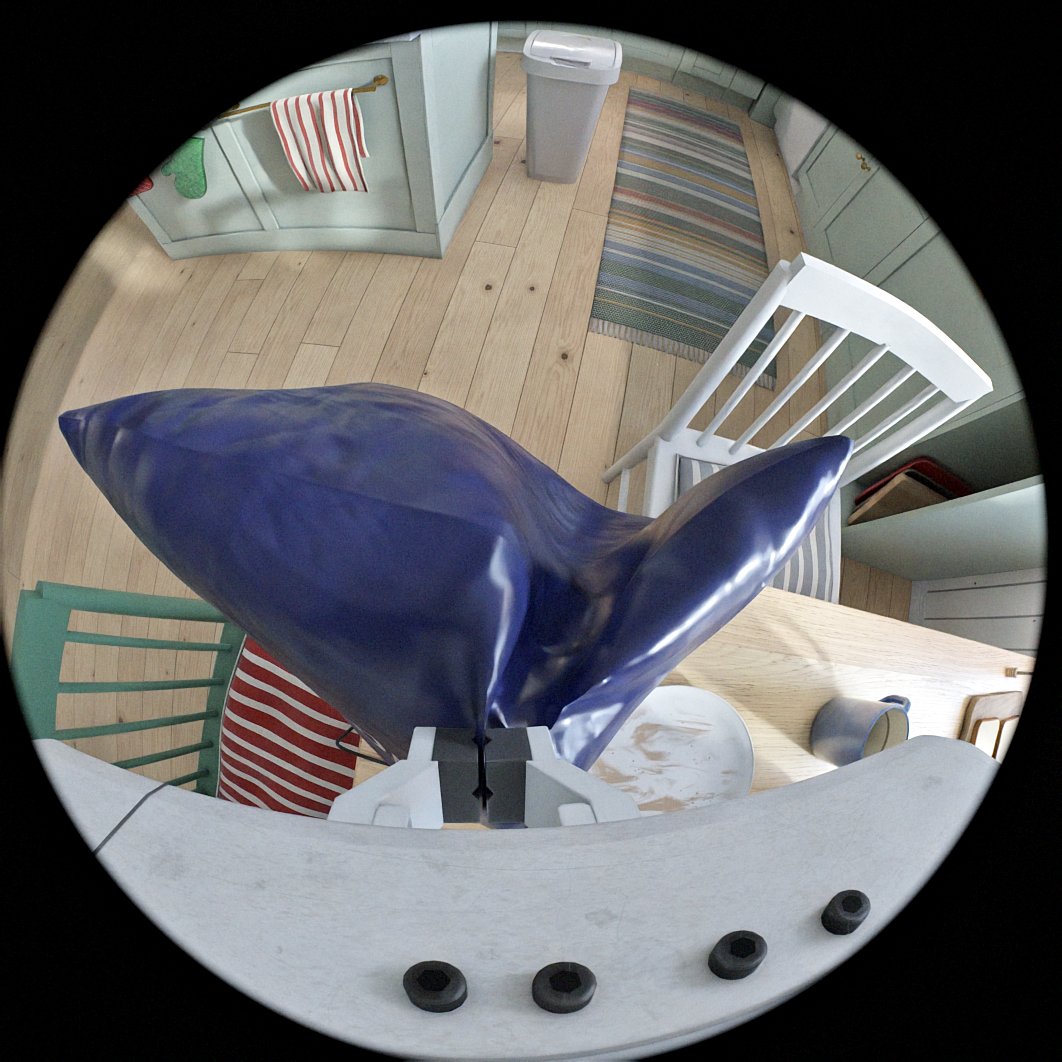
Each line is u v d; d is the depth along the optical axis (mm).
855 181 877
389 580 107
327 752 606
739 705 403
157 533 107
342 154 751
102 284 1177
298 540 108
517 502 151
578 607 159
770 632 413
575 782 80
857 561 1224
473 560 110
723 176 1393
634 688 124
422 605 105
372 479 121
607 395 1224
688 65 1302
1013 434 522
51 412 1101
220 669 649
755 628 412
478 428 207
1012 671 419
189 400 125
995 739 389
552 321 1241
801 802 54
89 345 1143
